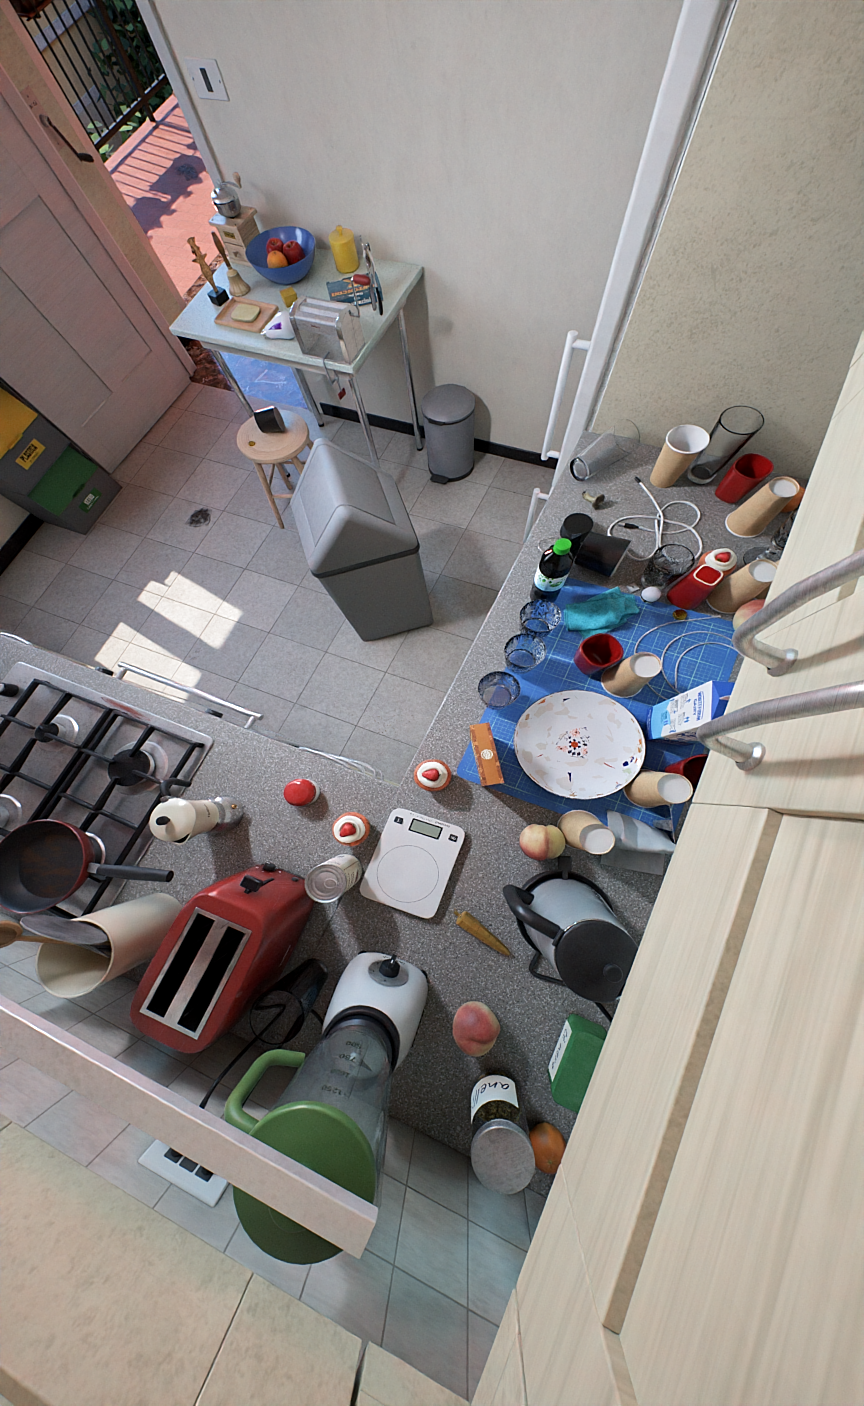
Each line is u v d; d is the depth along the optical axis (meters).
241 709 1.089
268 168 1.340
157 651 1.977
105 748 0.888
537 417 1.840
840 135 0.514
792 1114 0.133
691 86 0.533
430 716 1.793
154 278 2.210
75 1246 0.206
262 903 0.632
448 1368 0.418
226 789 0.852
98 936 0.567
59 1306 0.185
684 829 0.257
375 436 2.207
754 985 0.168
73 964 0.683
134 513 2.199
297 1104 0.403
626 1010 0.229
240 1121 0.422
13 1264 0.192
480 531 2.010
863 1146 0.113
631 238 0.685
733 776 0.234
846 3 0.439
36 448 1.852
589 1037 0.646
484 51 0.983
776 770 0.202
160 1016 0.581
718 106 0.525
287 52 1.093
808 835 0.176
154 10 1.104
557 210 1.194
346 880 0.690
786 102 0.506
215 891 0.628
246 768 0.860
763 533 0.906
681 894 0.230
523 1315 0.196
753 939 0.179
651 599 0.856
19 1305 0.182
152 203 2.878
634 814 0.777
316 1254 0.368
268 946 0.616
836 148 0.523
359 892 0.782
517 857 0.776
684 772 0.783
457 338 1.638
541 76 0.987
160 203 2.871
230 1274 0.216
